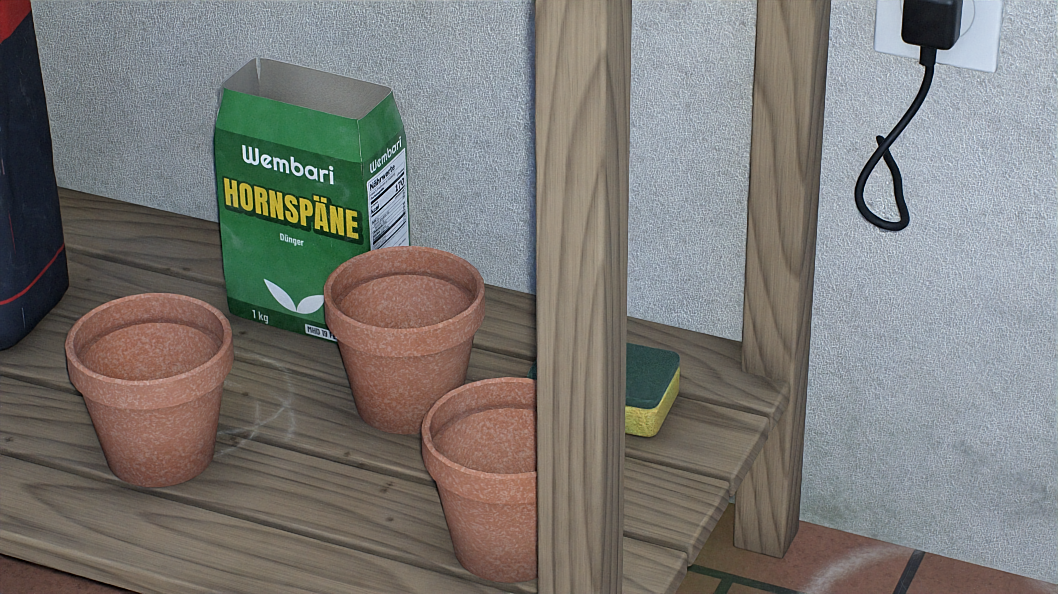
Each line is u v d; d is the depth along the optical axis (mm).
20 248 1886
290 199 1873
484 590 1689
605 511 1526
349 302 1840
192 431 1761
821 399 1942
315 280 1901
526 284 1998
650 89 1865
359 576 1702
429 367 1792
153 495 1787
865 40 1777
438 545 1729
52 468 1802
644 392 1816
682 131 1872
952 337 1869
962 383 1886
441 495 1681
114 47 2043
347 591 1689
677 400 1864
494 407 1723
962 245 1828
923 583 1944
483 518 1658
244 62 1999
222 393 1874
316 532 1743
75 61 2066
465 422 1714
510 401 1724
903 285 1864
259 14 1970
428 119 1957
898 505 1963
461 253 2008
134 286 1994
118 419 1742
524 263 1989
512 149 1940
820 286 1892
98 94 2073
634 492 1774
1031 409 1873
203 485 1785
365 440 1826
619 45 1376
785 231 1817
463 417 1714
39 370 1900
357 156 1830
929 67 1738
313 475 1794
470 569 1701
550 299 1453
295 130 1845
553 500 1527
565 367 1473
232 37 1991
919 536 1970
